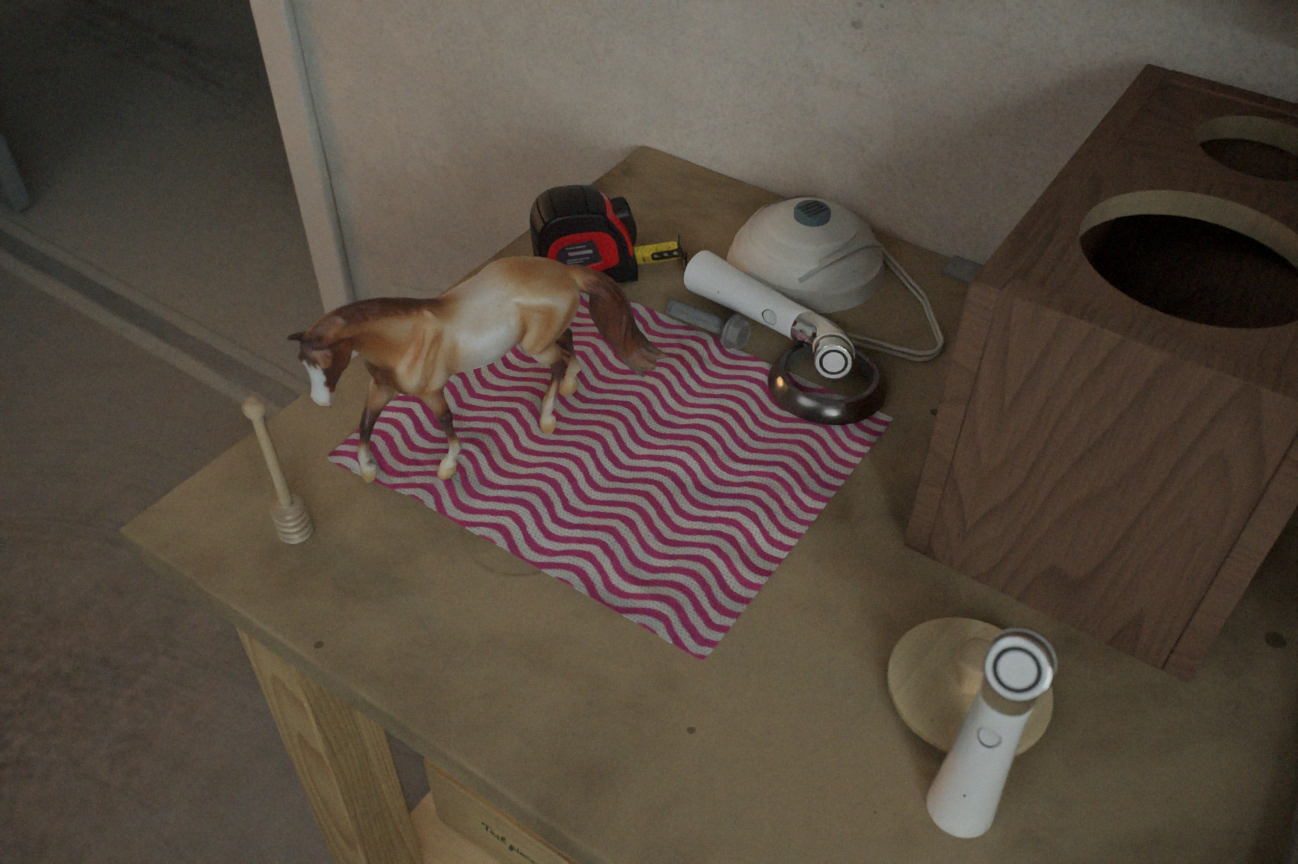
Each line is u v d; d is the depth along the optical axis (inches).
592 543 26.66
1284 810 22.12
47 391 73.97
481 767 22.52
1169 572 22.71
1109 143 25.13
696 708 23.56
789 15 33.88
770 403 30.28
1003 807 22.07
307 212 54.45
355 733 33.36
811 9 33.35
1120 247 30.63
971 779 20.42
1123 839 21.64
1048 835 21.67
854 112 34.54
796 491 28.00
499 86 42.71
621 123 40.26
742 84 36.31
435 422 29.57
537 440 29.15
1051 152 31.66
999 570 25.44
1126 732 23.31
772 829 21.67
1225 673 24.39
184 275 83.24
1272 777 22.63
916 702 23.13
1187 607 22.97
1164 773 22.65
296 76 48.68
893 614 25.38
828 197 36.96
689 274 32.93
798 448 29.08
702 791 22.22
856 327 32.75
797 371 31.31
